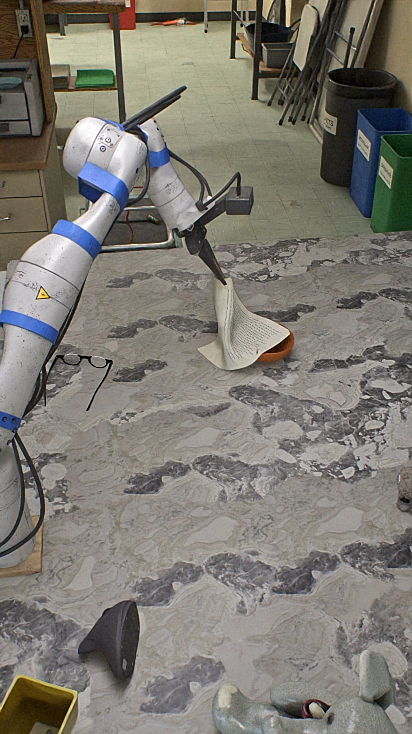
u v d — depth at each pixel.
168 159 1.252
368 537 1.115
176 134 4.765
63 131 4.802
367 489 1.197
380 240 1.928
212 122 4.966
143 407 1.364
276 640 0.972
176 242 3.239
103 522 1.137
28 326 0.878
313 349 1.520
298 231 3.616
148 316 1.620
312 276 1.770
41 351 0.902
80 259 0.910
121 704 0.900
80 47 6.668
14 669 0.937
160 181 1.254
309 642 0.970
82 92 5.520
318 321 1.607
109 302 1.667
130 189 0.954
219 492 1.189
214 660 0.948
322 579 1.052
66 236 0.900
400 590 1.037
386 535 1.118
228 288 1.403
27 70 2.776
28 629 0.984
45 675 0.930
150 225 3.371
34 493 1.186
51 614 1.003
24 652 0.956
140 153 0.936
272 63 5.308
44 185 2.552
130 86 5.656
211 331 1.573
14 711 0.841
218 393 1.399
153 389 1.408
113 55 6.436
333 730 0.704
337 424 1.328
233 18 6.140
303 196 3.964
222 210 1.288
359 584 1.045
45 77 2.688
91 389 1.407
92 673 0.933
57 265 0.891
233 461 1.248
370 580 1.051
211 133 4.785
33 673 0.932
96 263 1.817
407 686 0.921
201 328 1.582
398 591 1.036
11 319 0.877
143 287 1.723
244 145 4.604
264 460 1.251
